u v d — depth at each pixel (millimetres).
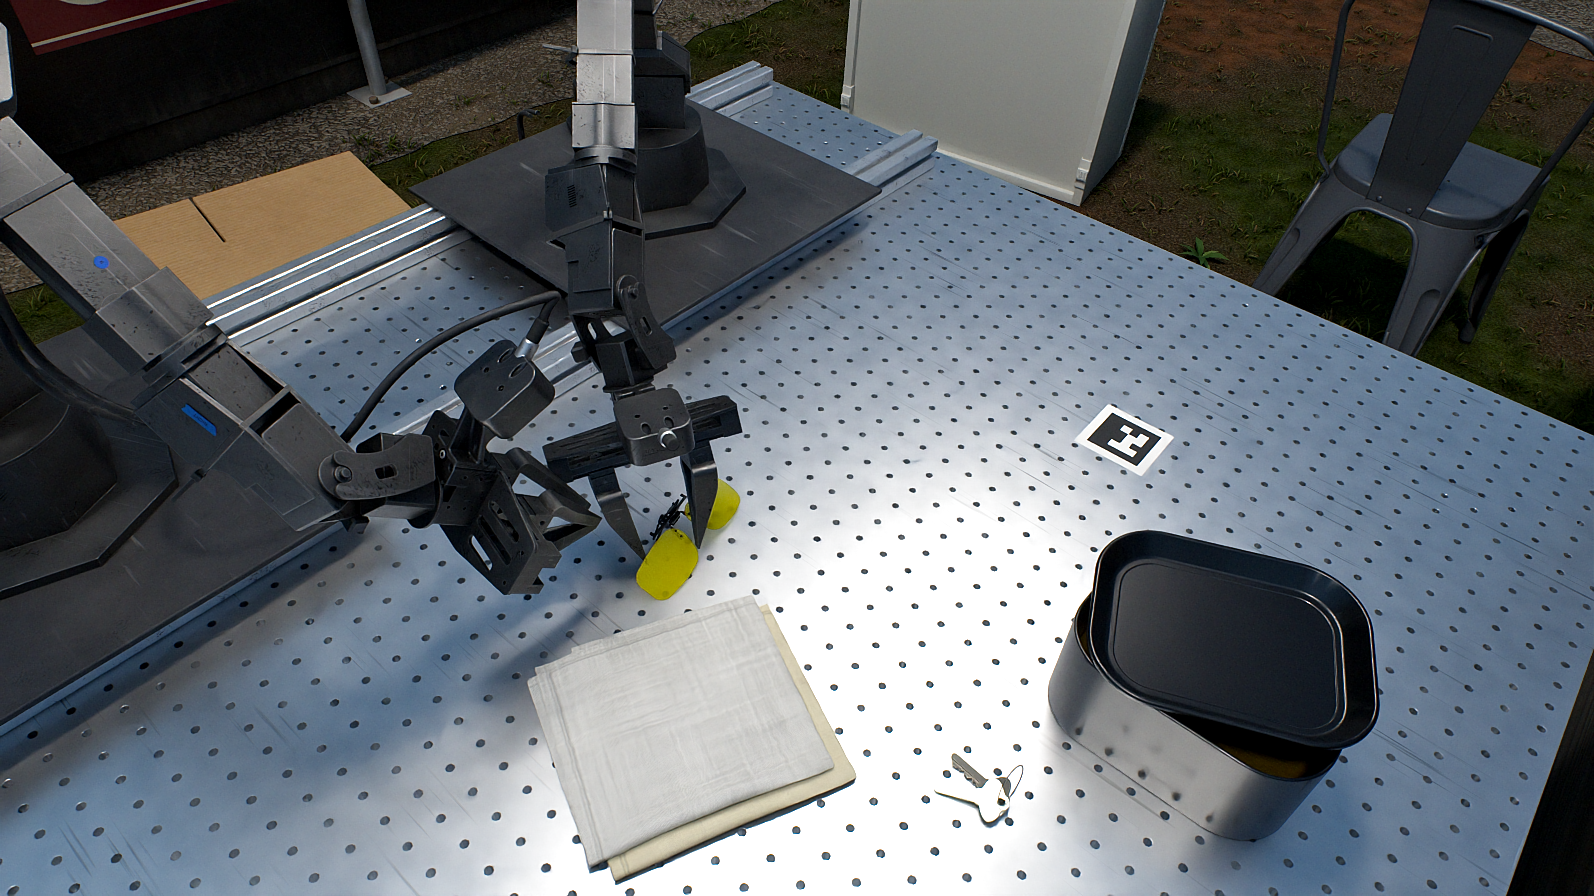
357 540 829
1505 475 939
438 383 970
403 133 2905
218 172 2714
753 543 844
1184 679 675
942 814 682
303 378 967
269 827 662
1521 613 824
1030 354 1038
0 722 654
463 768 691
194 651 748
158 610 718
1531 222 2813
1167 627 702
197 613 767
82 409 581
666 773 685
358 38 2936
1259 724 651
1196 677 676
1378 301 2511
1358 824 689
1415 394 1018
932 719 733
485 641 765
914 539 854
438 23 3169
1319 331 1087
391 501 607
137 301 525
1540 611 827
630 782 680
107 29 2504
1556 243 2740
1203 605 714
